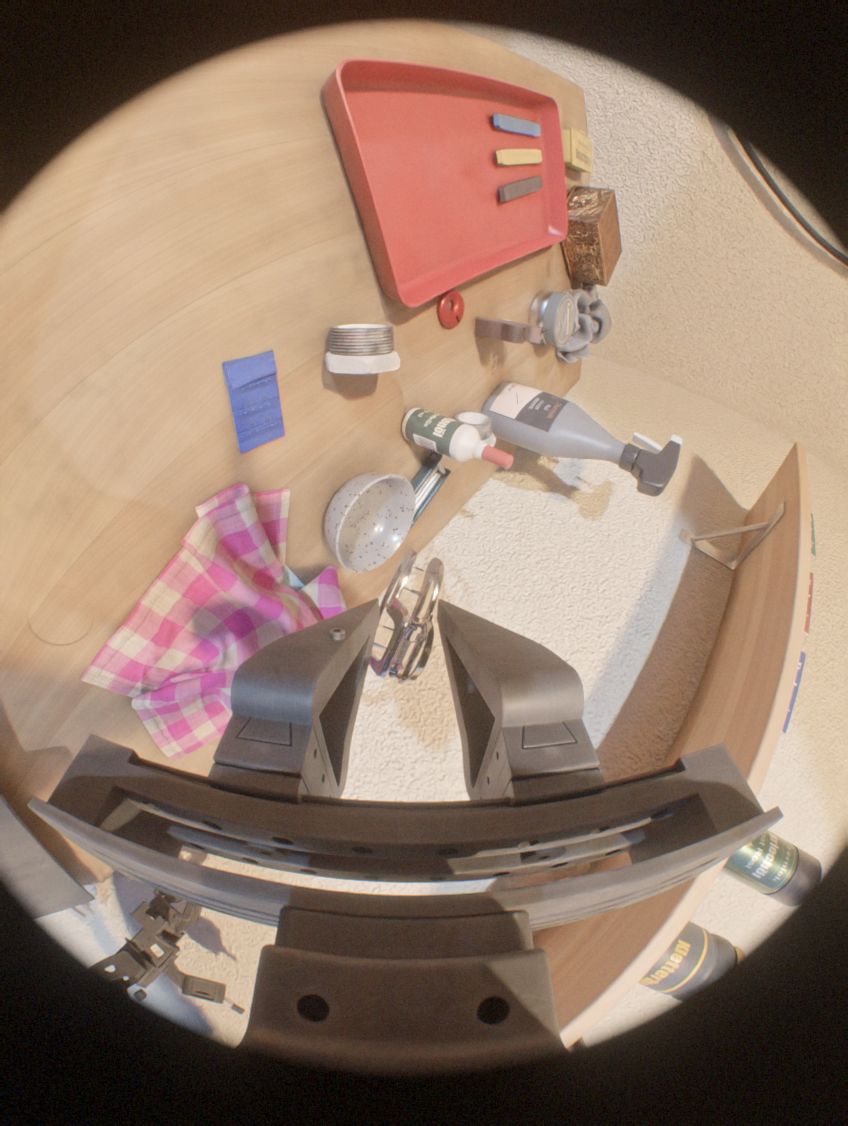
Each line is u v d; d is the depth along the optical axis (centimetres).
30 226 5.8
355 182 15.6
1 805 10.9
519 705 6.6
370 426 31.2
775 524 30.1
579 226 31.9
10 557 12.4
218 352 17.9
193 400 18.3
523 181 25.1
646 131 26.8
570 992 10.7
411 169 18.0
